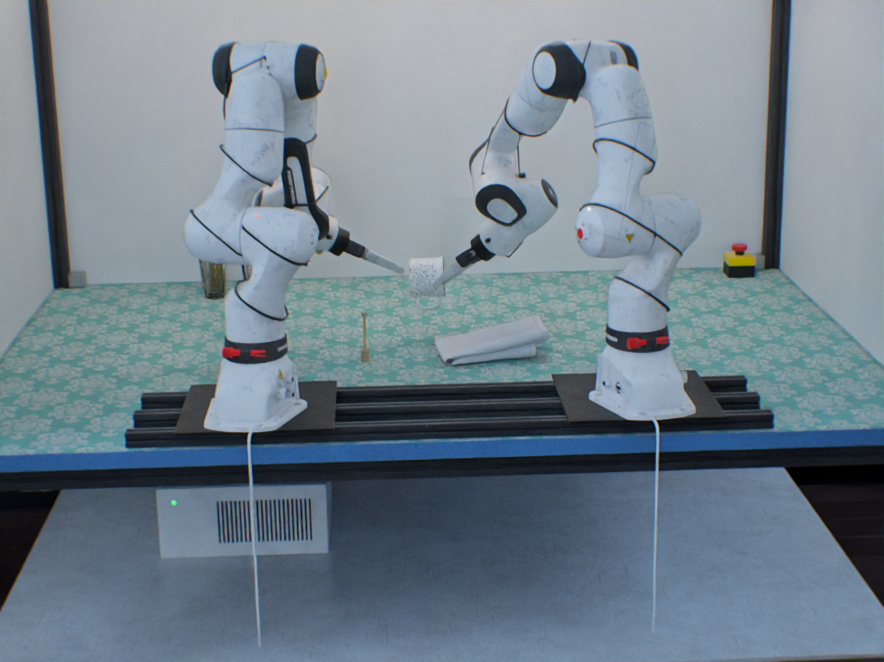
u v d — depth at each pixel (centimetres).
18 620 337.0
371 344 357.2
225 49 299.8
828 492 460.3
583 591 345.5
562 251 418.8
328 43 401.3
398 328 369.6
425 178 411.9
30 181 388.4
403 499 399.0
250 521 365.0
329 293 402.3
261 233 289.7
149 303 396.1
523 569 357.1
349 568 359.4
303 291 404.8
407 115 407.2
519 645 321.7
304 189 321.4
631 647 320.0
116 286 413.6
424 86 405.3
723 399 307.0
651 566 357.4
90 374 339.2
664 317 300.6
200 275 416.9
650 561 360.0
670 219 294.8
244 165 290.0
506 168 333.4
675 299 390.2
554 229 417.0
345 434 295.1
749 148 412.9
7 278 361.4
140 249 414.4
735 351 346.7
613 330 300.6
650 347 297.3
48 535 381.0
